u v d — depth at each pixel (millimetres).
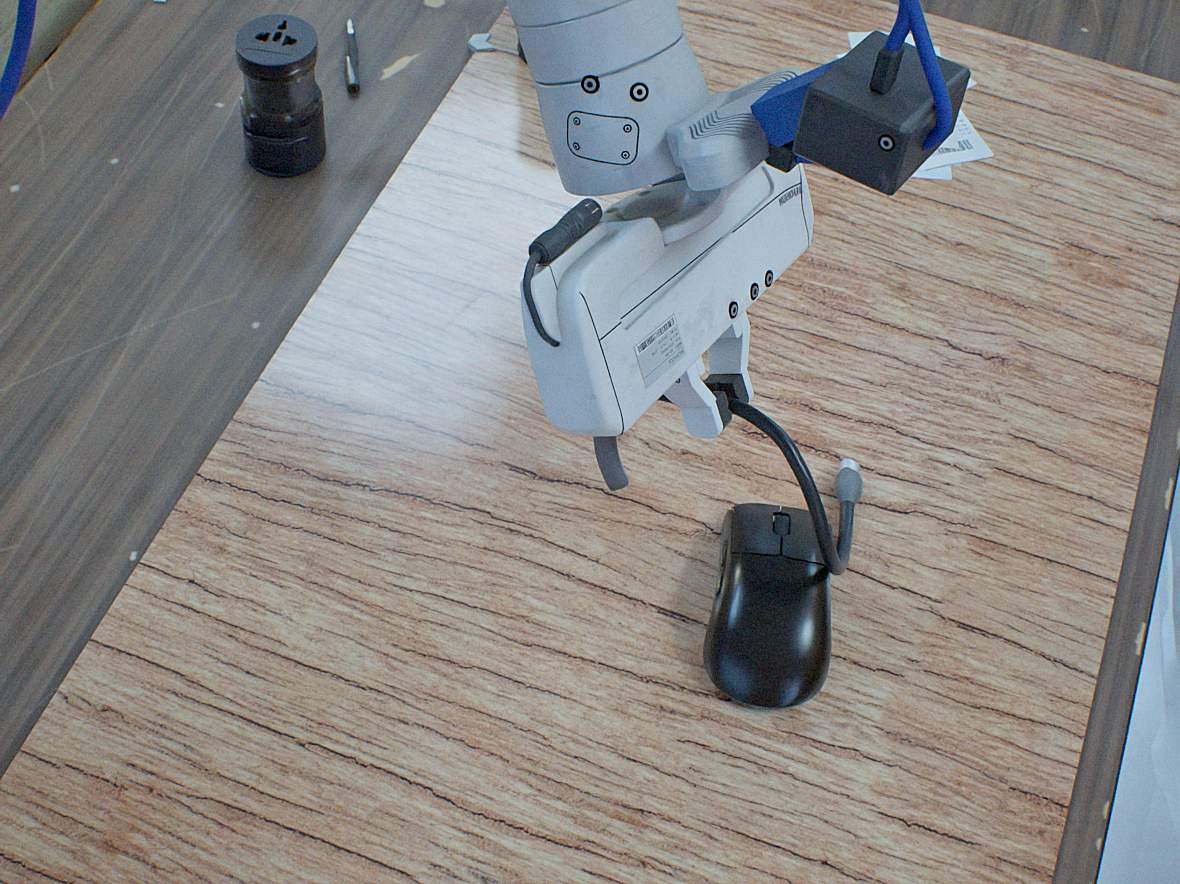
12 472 934
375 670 867
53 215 1058
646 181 764
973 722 865
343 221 1066
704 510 940
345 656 871
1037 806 838
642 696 866
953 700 873
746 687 855
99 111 1120
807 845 819
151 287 1024
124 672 858
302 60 1027
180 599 886
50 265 1031
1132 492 963
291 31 1040
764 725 859
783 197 863
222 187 1080
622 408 761
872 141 689
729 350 856
